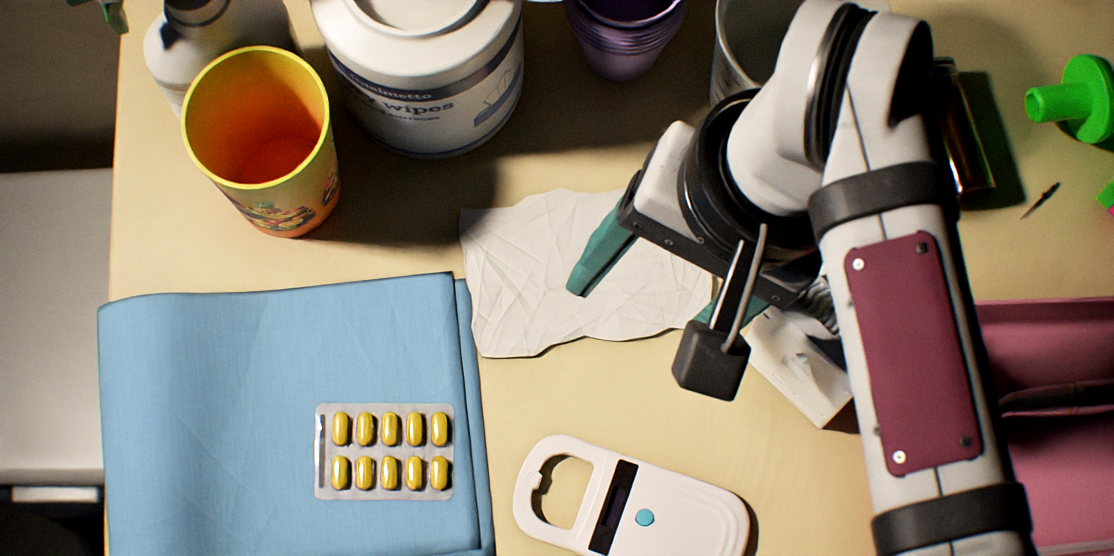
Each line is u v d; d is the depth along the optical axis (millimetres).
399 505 964
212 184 1014
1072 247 996
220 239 1005
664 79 1025
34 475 1398
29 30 1241
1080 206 1002
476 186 1011
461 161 1015
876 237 563
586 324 985
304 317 991
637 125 1018
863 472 966
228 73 915
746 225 659
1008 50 1027
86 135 1482
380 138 996
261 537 958
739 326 632
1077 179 1007
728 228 654
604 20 917
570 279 815
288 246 1004
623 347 986
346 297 993
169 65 911
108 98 1393
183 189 1013
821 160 599
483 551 958
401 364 983
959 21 1032
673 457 970
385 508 963
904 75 571
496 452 973
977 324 556
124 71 1033
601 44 948
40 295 1434
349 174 1014
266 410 975
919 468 536
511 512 964
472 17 874
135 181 1015
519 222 1000
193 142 903
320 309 992
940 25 1032
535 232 999
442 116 940
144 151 1020
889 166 565
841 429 972
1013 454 964
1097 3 1035
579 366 984
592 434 974
